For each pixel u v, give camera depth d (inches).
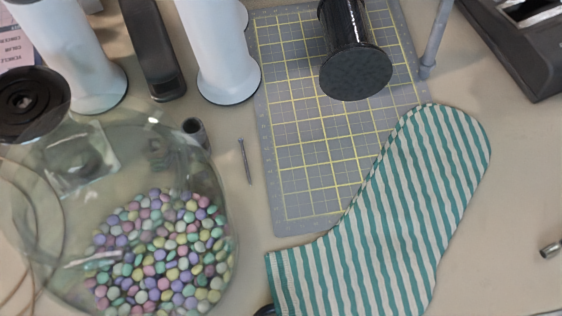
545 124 20.29
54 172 18.80
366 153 19.74
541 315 17.00
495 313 17.01
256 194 19.17
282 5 23.32
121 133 20.52
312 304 16.98
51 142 17.14
